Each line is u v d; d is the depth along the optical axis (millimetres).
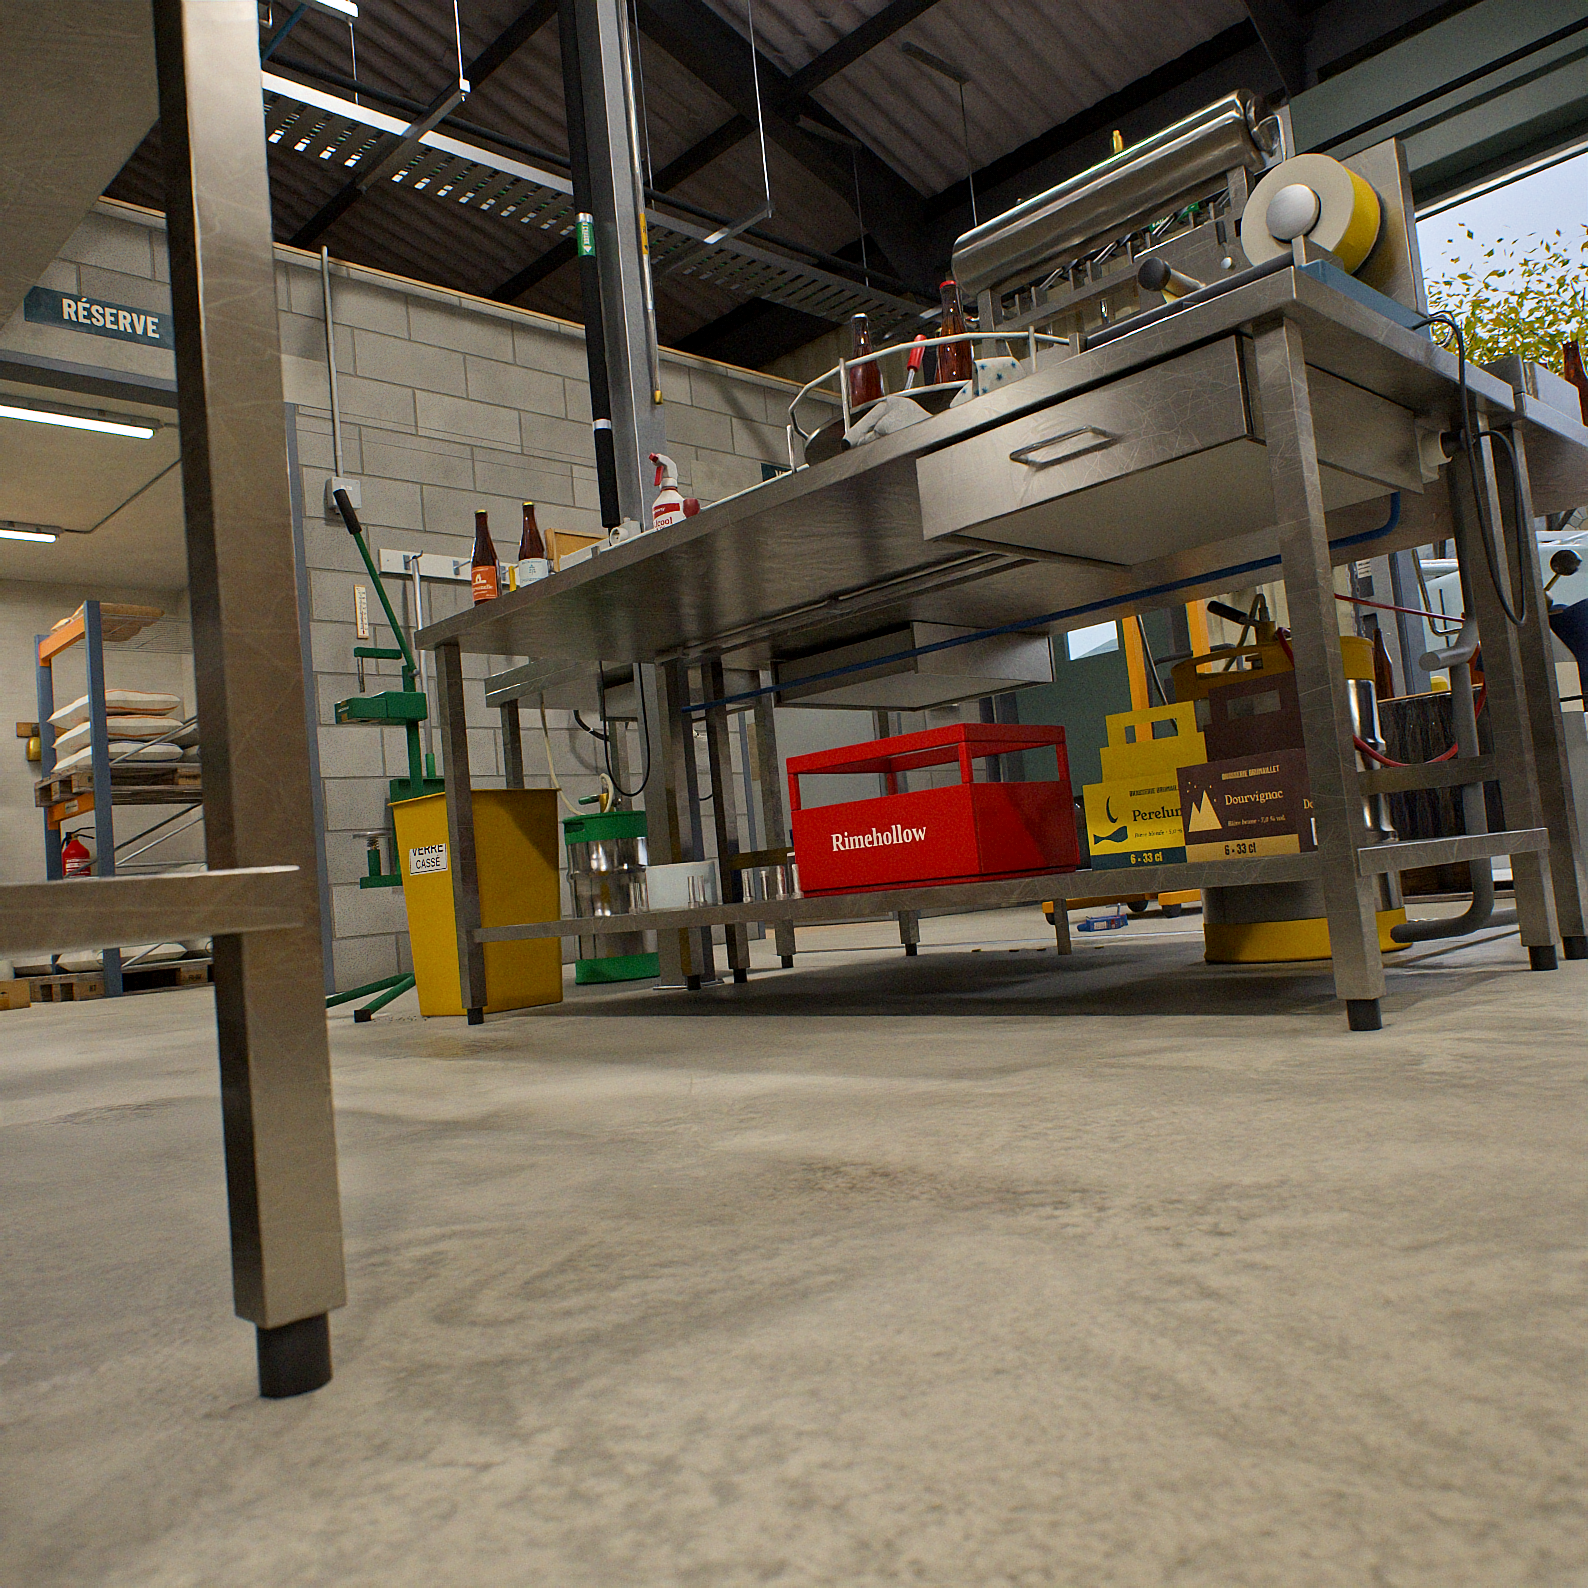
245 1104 642
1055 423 1745
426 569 5435
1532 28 5430
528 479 5858
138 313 4784
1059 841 2252
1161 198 2633
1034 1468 485
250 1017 640
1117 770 2159
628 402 3478
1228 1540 422
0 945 569
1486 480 1950
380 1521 494
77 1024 4579
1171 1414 521
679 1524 469
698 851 3429
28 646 8752
